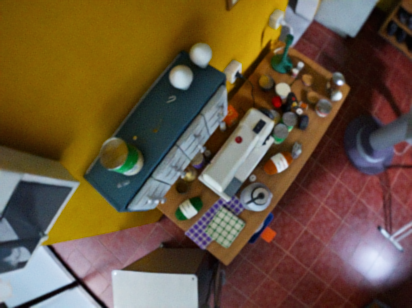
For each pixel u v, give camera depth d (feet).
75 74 1.335
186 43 2.097
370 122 5.598
